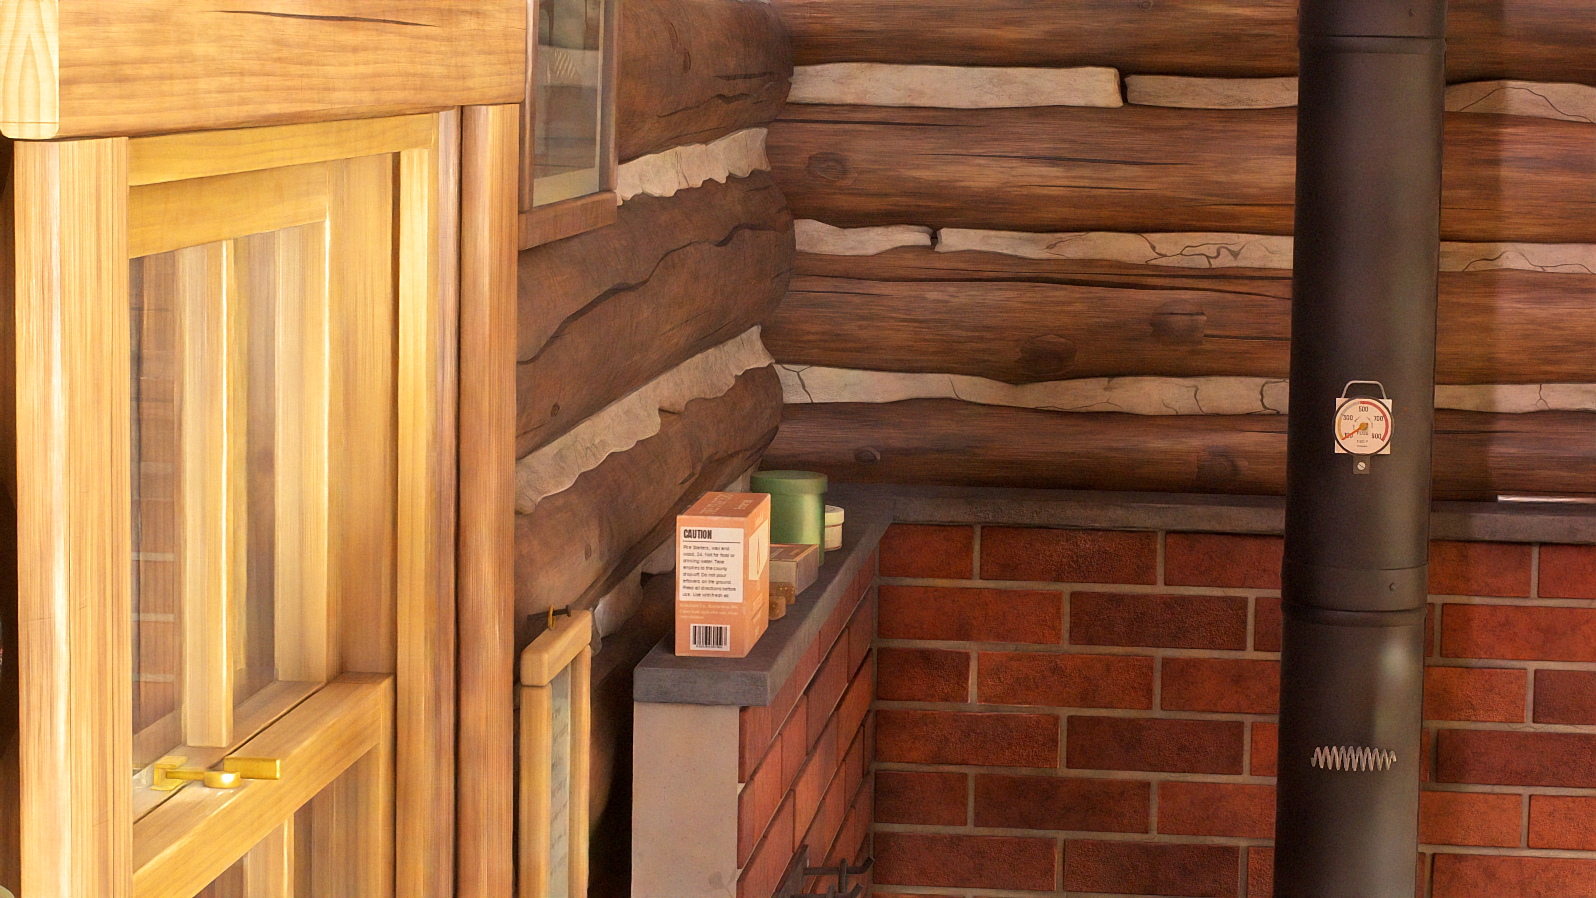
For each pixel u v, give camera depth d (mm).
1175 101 4413
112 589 1576
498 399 2440
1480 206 4366
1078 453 4447
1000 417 4461
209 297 2110
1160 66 4412
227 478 2124
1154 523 4292
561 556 2942
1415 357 3868
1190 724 4334
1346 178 3840
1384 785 3905
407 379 2371
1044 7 4384
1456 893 4320
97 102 1531
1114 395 4450
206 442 2119
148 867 1839
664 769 3132
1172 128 4398
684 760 3129
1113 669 4336
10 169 1559
